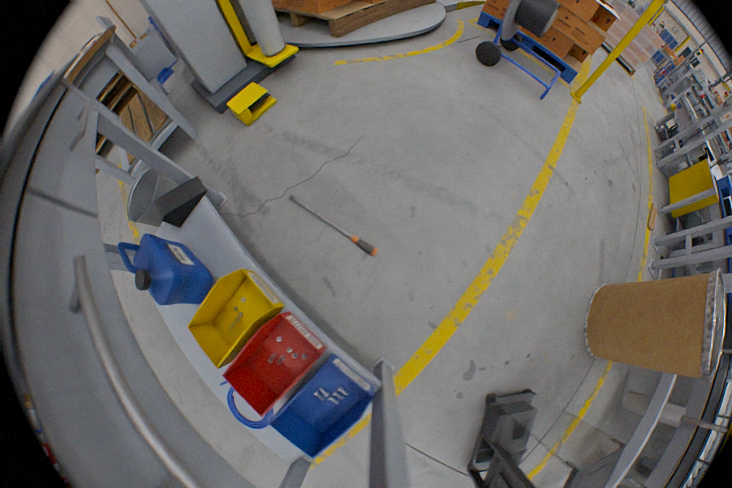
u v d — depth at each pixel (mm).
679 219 787
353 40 1008
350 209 862
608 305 663
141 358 104
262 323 501
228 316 550
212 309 500
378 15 1032
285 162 903
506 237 851
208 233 606
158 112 719
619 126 1085
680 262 577
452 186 890
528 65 1132
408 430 693
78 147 113
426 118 962
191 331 430
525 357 752
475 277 817
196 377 699
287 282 802
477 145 938
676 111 780
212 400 681
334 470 640
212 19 551
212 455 91
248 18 601
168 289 394
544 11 571
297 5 872
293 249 828
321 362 542
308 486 609
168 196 551
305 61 1060
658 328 365
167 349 714
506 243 846
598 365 727
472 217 865
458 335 774
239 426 664
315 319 778
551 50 1015
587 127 1030
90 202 124
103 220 840
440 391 729
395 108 971
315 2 804
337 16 874
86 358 52
